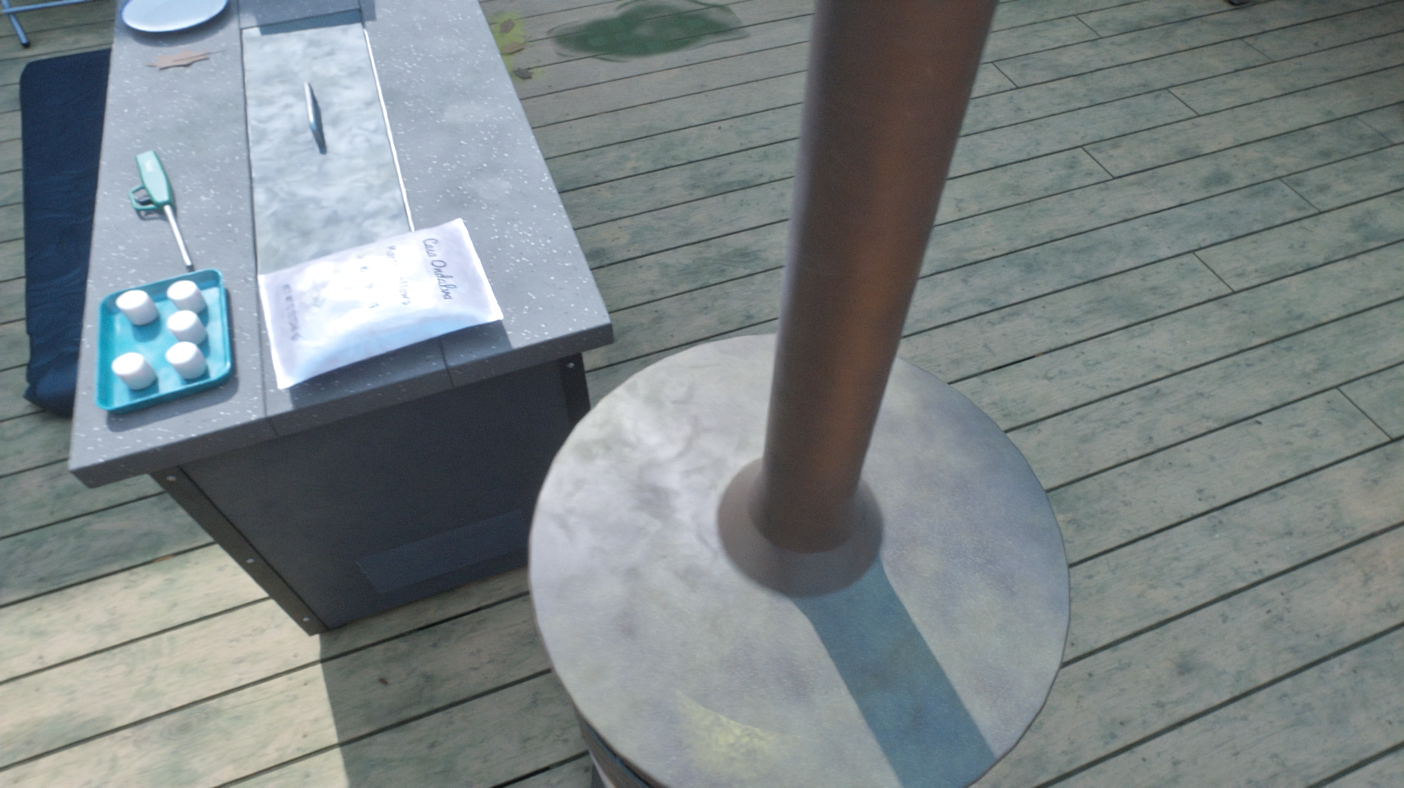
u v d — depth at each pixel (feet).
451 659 4.510
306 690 4.400
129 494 5.120
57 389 5.316
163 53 4.449
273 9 4.737
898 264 1.179
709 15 8.648
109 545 4.907
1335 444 5.410
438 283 3.175
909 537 1.959
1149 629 4.650
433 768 4.171
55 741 4.237
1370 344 5.940
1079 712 4.359
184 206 3.690
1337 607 4.725
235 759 4.188
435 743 4.244
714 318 6.044
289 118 4.102
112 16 8.576
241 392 3.058
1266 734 4.300
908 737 1.715
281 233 3.590
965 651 1.819
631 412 2.220
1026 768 4.190
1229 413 5.556
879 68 0.934
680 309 6.096
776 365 1.477
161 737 4.250
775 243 6.533
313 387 3.074
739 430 2.149
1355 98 7.815
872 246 1.140
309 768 4.165
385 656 4.516
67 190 6.843
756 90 7.814
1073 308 6.135
